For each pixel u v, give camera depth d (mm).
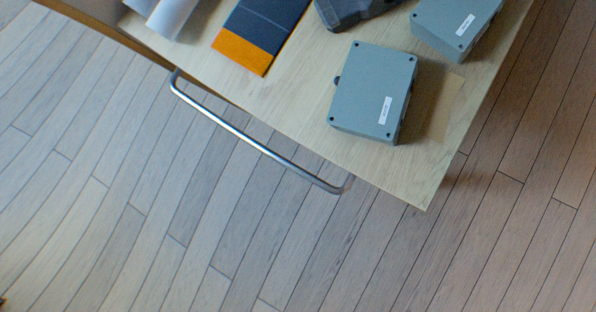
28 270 1219
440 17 624
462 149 1527
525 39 1650
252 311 1303
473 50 681
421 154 636
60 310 1202
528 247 1473
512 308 1416
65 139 1337
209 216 1361
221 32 634
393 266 1407
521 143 1555
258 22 639
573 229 1504
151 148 1382
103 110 1385
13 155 1300
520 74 1615
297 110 629
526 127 1571
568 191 1534
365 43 602
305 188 1432
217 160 1411
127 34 677
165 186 1359
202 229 1346
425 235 1445
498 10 676
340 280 1374
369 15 659
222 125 677
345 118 575
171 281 1281
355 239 1414
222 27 638
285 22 649
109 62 1431
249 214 1384
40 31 1421
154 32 626
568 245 1489
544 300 1434
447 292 1407
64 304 1207
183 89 1451
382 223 1437
